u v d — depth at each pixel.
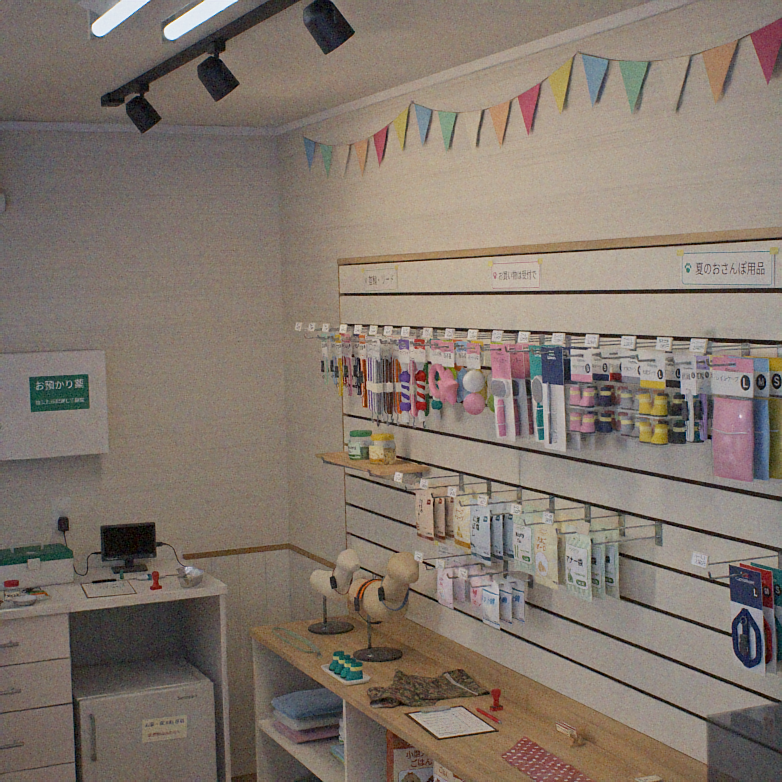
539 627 3.598
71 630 5.035
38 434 4.799
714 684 2.939
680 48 2.961
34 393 4.785
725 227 2.857
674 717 3.077
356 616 4.719
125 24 2.872
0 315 4.869
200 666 4.974
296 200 5.087
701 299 2.906
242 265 5.217
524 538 3.450
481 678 3.906
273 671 4.665
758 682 2.806
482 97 3.765
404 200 4.249
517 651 3.712
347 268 4.628
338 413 4.830
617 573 3.167
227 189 5.175
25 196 4.880
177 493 5.167
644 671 3.173
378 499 4.500
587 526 2.993
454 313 3.937
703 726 2.982
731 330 2.823
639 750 3.206
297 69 3.853
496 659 3.823
